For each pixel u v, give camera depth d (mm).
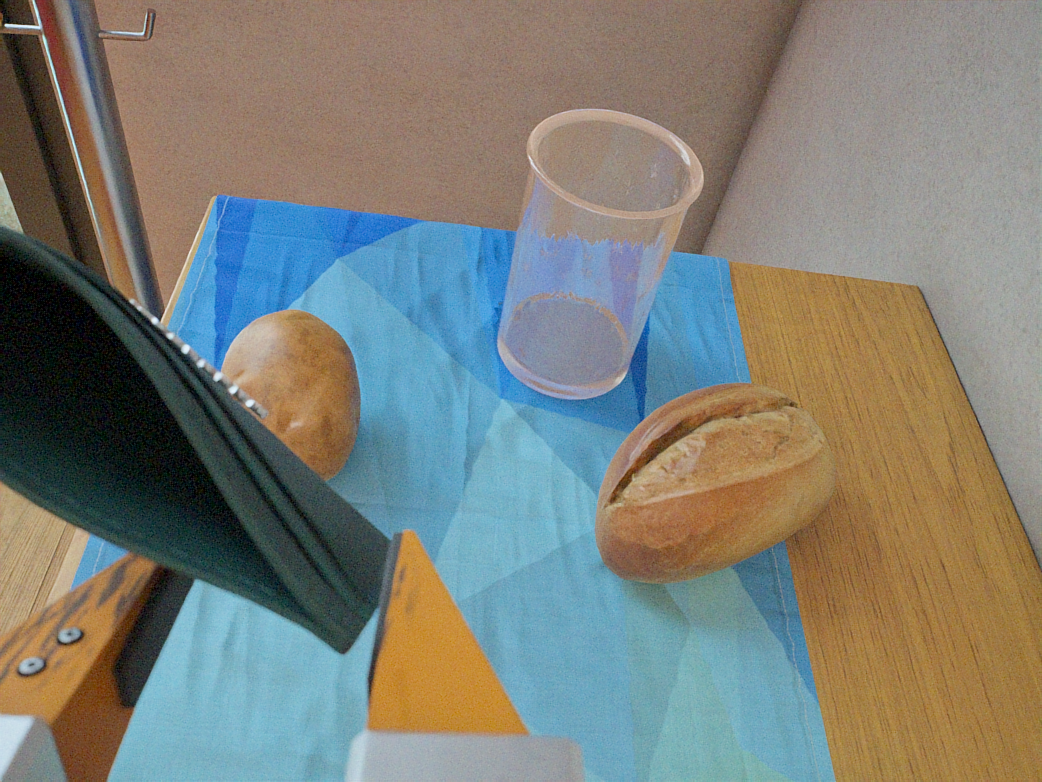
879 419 561
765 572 469
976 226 602
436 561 444
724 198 1170
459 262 598
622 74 1038
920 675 443
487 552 452
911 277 680
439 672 109
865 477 526
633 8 974
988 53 607
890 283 660
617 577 453
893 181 723
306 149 1127
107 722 111
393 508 461
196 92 1065
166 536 116
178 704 378
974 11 629
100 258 1325
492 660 413
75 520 109
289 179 1164
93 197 873
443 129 1101
